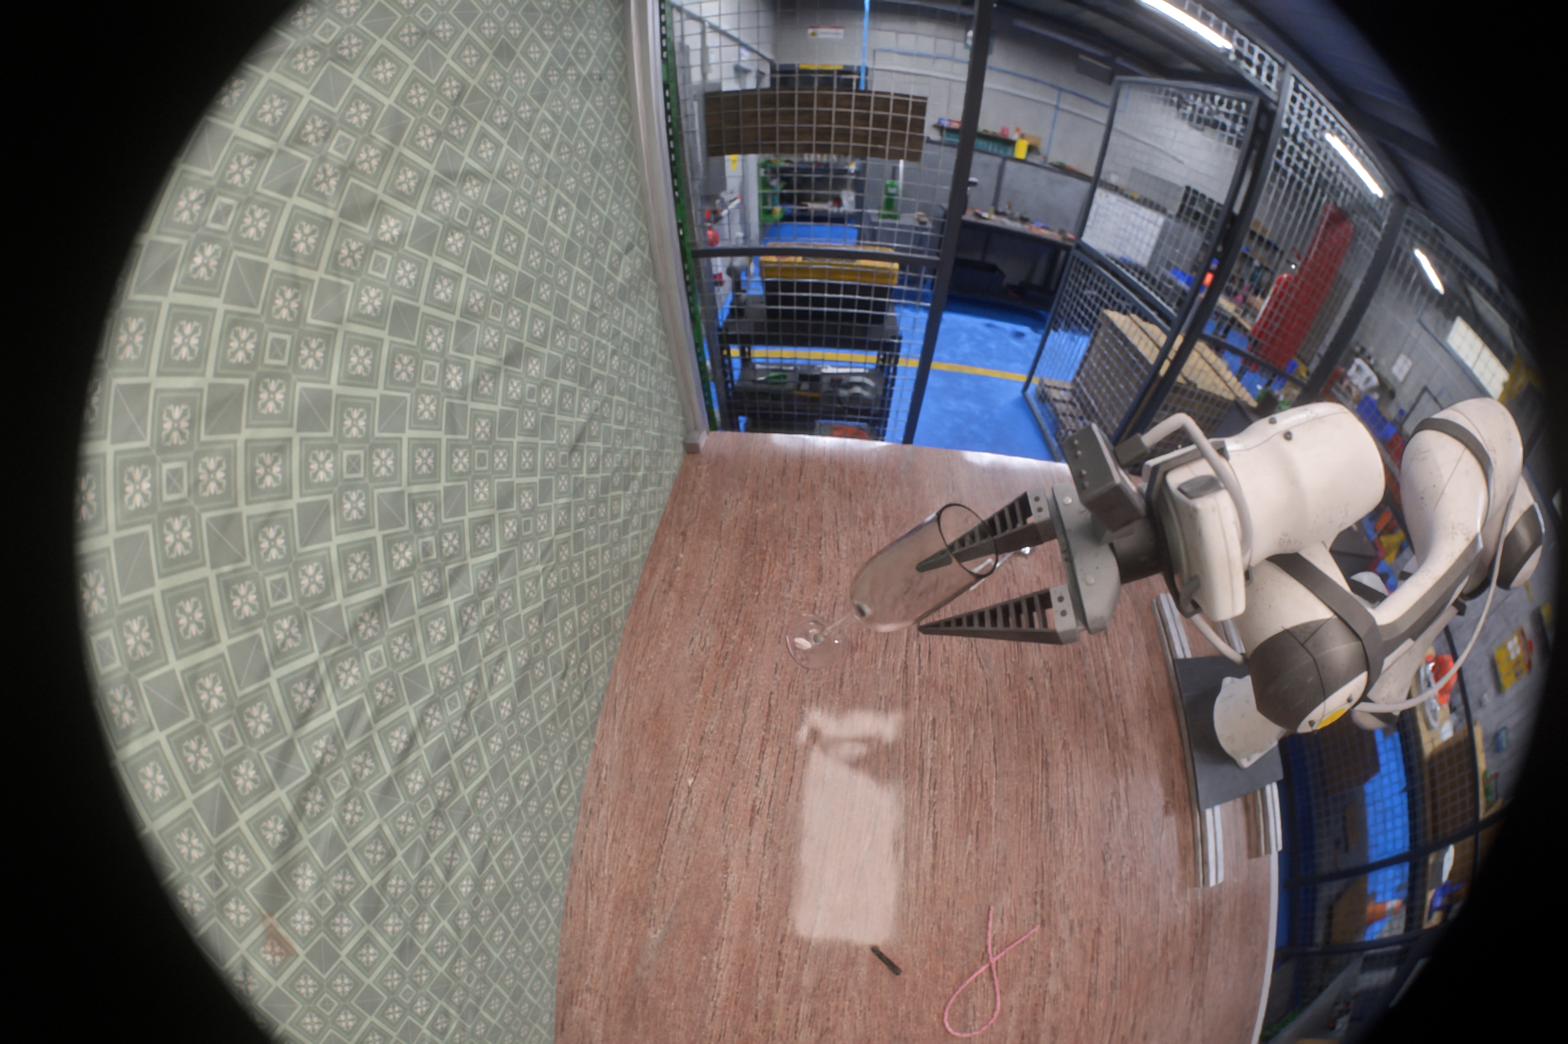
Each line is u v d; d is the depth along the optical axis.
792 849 0.506
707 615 0.722
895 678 0.665
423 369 0.245
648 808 0.527
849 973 0.394
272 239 0.070
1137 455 0.181
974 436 2.343
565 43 0.226
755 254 1.148
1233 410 1.208
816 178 4.862
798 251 1.137
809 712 0.630
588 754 0.558
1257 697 0.175
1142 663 0.668
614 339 0.566
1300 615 0.154
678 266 0.662
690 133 0.901
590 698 0.576
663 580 0.759
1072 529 0.249
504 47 0.160
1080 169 4.123
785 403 1.718
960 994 0.363
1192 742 0.525
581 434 0.521
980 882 0.470
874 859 0.499
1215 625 0.709
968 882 0.472
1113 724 0.603
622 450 0.648
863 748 0.598
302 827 0.103
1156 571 0.218
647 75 0.368
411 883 0.187
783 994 0.372
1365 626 0.110
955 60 3.203
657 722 0.607
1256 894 0.345
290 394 0.126
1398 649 0.095
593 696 0.586
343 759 0.162
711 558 0.791
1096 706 0.625
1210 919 0.350
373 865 0.155
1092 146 3.779
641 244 0.578
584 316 0.475
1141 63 2.423
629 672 0.653
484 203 0.250
